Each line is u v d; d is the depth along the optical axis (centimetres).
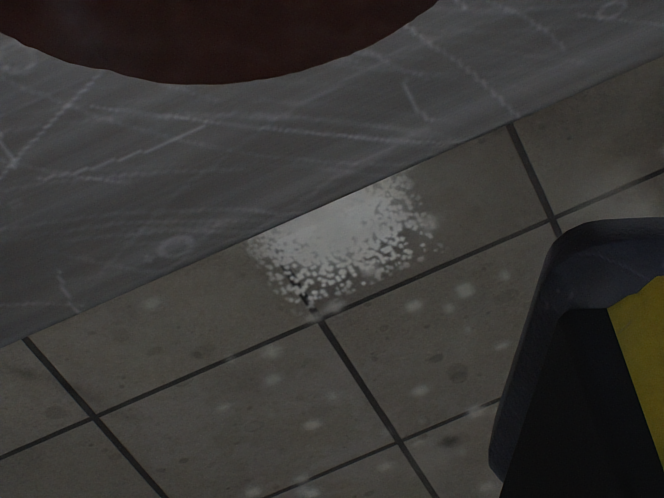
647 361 11.0
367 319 158.5
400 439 172.0
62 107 20.3
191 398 160.7
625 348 11.1
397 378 165.3
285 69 18.0
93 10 16.8
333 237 150.0
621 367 11.1
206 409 162.3
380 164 22.1
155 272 22.6
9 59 19.7
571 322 11.3
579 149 149.2
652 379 10.9
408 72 21.1
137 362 155.7
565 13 21.0
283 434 167.4
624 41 21.5
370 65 20.9
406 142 21.9
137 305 150.6
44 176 21.0
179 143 21.1
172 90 20.5
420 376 165.8
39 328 22.9
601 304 11.3
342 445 170.6
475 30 20.9
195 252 22.5
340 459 172.1
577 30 21.3
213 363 158.0
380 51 20.8
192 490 170.3
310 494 175.0
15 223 21.4
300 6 17.3
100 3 16.8
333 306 156.2
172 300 151.1
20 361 152.3
